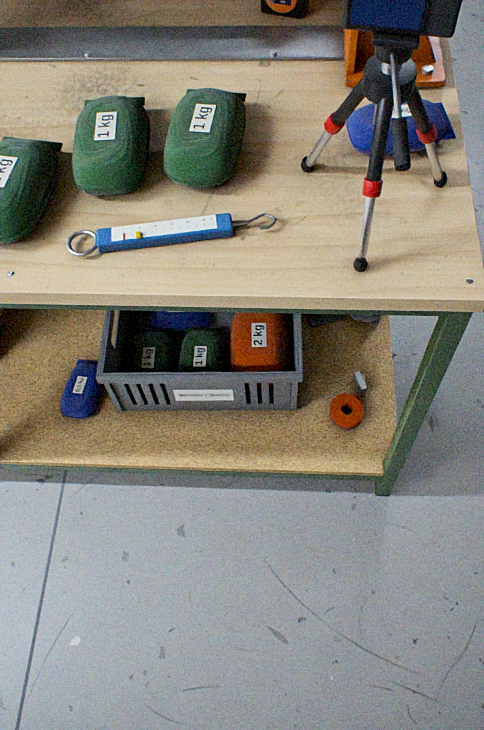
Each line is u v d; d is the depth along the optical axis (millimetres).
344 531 1455
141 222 863
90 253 830
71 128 952
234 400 1398
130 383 1335
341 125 787
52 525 1488
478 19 2275
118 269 828
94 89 990
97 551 1456
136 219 866
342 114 765
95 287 816
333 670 1324
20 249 849
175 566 1434
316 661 1333
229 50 1012
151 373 1300
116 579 1425
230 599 1396
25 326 1567
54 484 1534
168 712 1300
